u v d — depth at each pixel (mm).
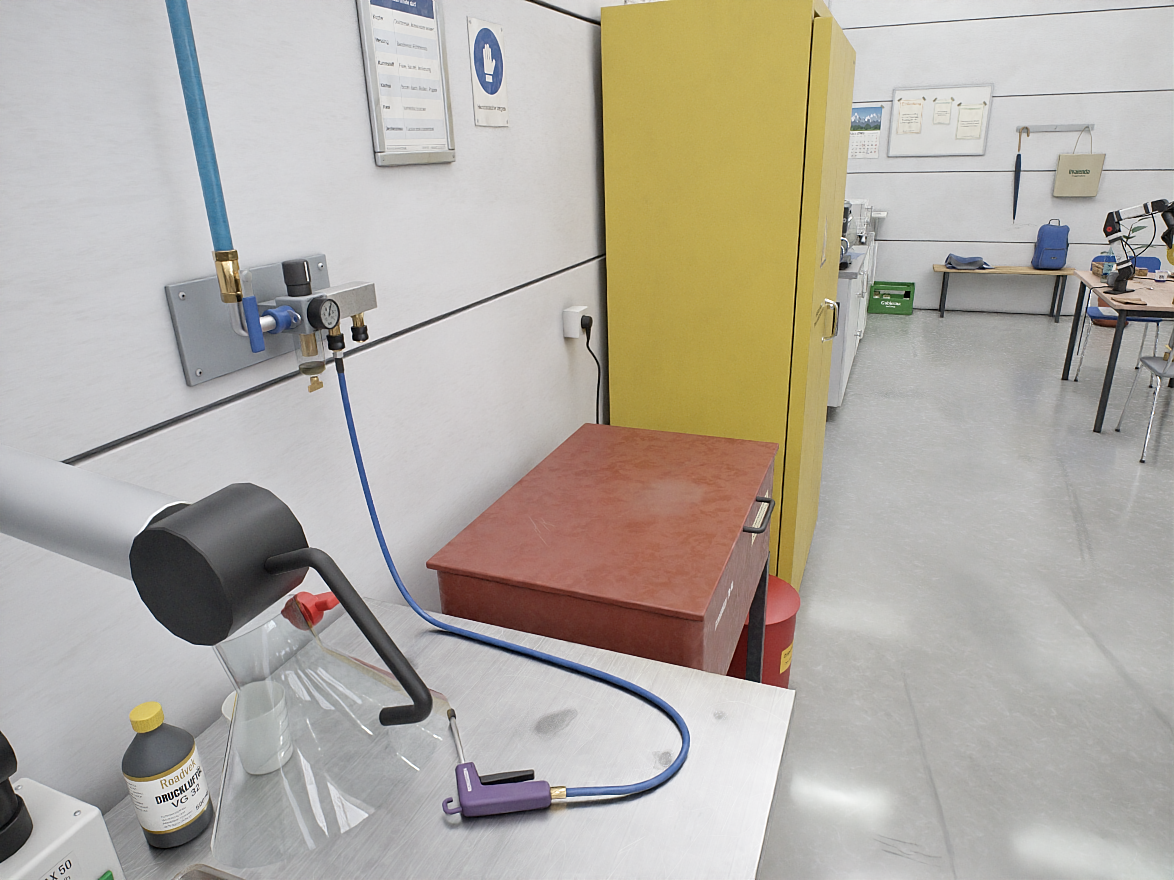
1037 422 4474
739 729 997
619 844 837
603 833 852
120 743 941
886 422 4555
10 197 757
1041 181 6758
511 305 1789
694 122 2020
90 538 420
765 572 1930
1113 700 2265
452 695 1078
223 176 995
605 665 1130
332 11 1144
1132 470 3798
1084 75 6375
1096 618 2653
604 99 2086
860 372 5543
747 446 1826
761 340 2159
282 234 1102
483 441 1733
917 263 7374
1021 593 2815
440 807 893
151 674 974
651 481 1655
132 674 947
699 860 815
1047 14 6339
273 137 1066
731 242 2095
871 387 5202
